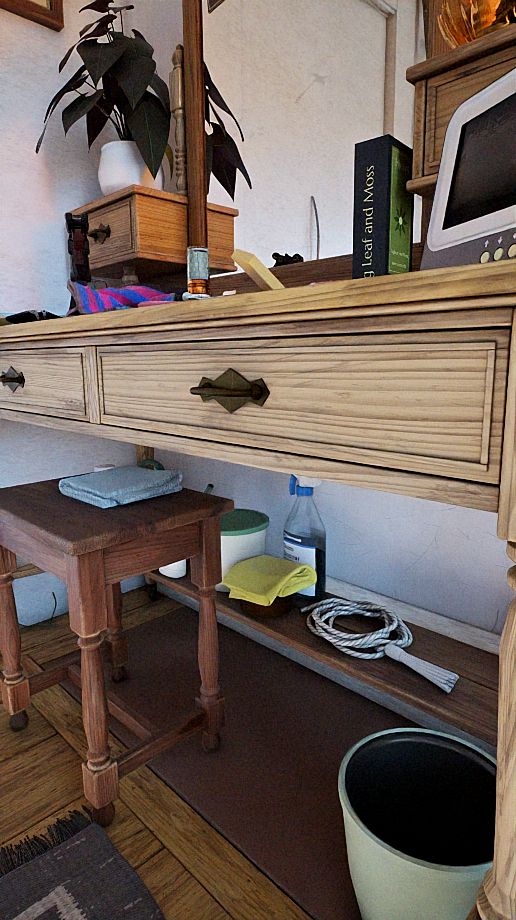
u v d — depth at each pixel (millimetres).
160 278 1336
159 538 803
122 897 679
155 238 1106
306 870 720
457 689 749
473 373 358
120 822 799
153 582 1522
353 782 653
